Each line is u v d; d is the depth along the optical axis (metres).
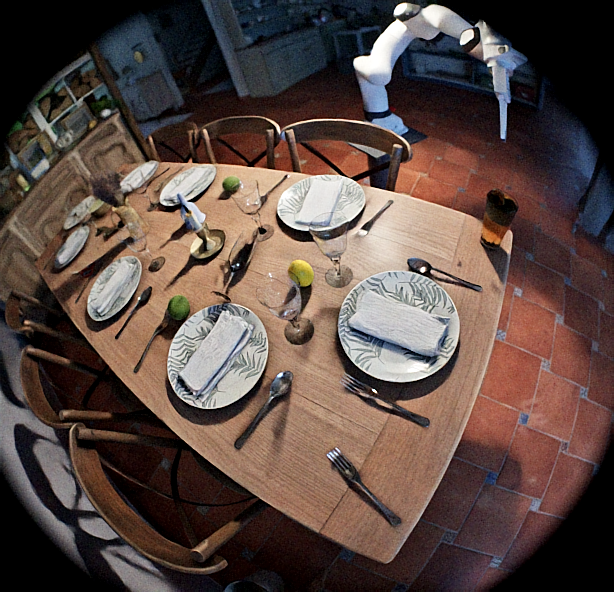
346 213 0.847
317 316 0.707
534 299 1.335
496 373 1.216
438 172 2.001
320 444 0.558
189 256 0.919
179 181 1.195
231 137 3.029
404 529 0.430
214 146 3.002
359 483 0.488
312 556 0.988
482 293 0.636
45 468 0.847
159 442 0.806
